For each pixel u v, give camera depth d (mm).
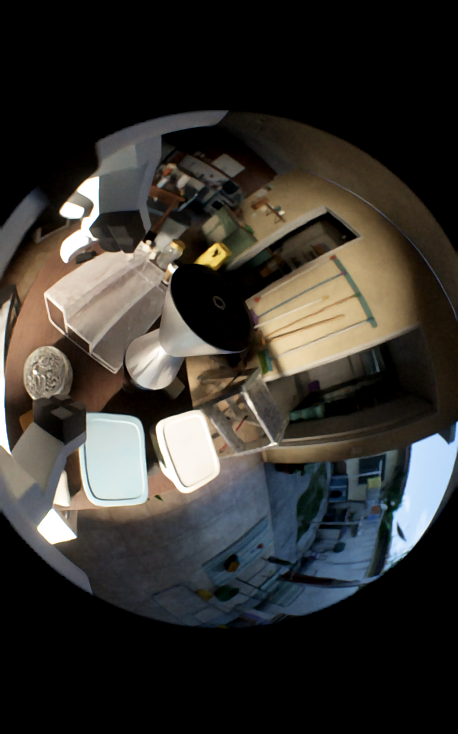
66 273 287
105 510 597
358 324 1071
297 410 2623
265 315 1879
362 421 1292
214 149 1151
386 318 887
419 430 568
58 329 269
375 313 968
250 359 2035
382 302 895
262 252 2284
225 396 771
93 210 130
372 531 1278
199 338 107
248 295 2923
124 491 212
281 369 1722
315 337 1442
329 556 1349
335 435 1334
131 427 274
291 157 741
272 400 898
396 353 1978
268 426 800
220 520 1129
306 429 1881
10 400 131
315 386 3639
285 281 1661
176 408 464
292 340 1630
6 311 172
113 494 195
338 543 1608
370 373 2889
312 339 1466
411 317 674
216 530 1050
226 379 1059
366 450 968
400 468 2235
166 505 908
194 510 1029
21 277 410
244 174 2129
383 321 915
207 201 2716
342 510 2885
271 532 1472
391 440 792
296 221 1444
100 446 218
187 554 749
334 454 1205
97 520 511
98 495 173
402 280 666
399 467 2283
